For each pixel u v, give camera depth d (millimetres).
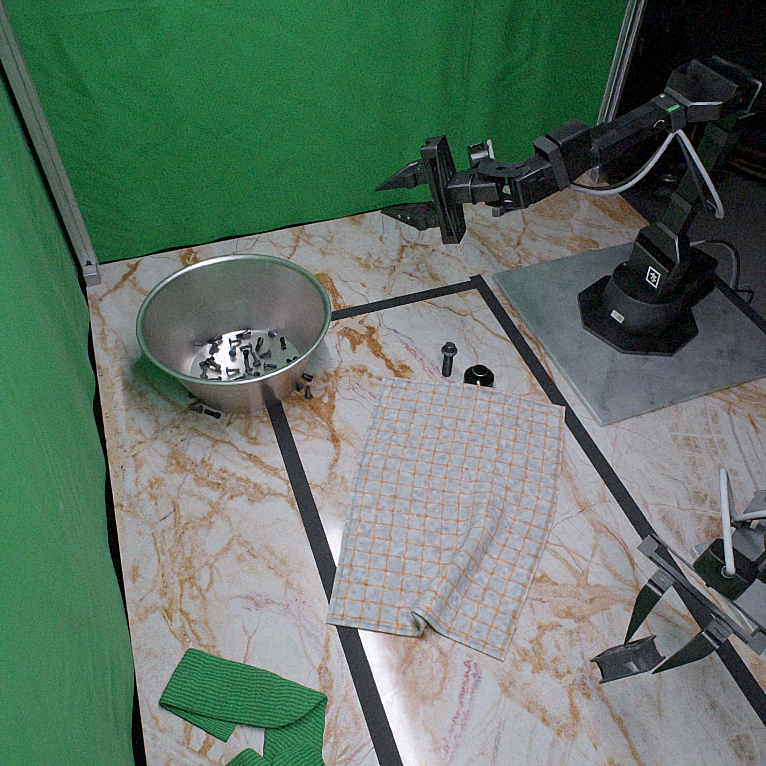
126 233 1332
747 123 2502
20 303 777
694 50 3803
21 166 994
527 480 1036
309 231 1444
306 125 1307
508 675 849
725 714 824
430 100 1356
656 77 2683
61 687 587
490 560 946
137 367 1177
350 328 1252
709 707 829
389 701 825
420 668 852
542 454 1068
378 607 899
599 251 1399
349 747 791
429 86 1335
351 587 916
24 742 456
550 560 953
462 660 859
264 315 1224
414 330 1252
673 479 1047
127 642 844
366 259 1386
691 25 4036
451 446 1075
